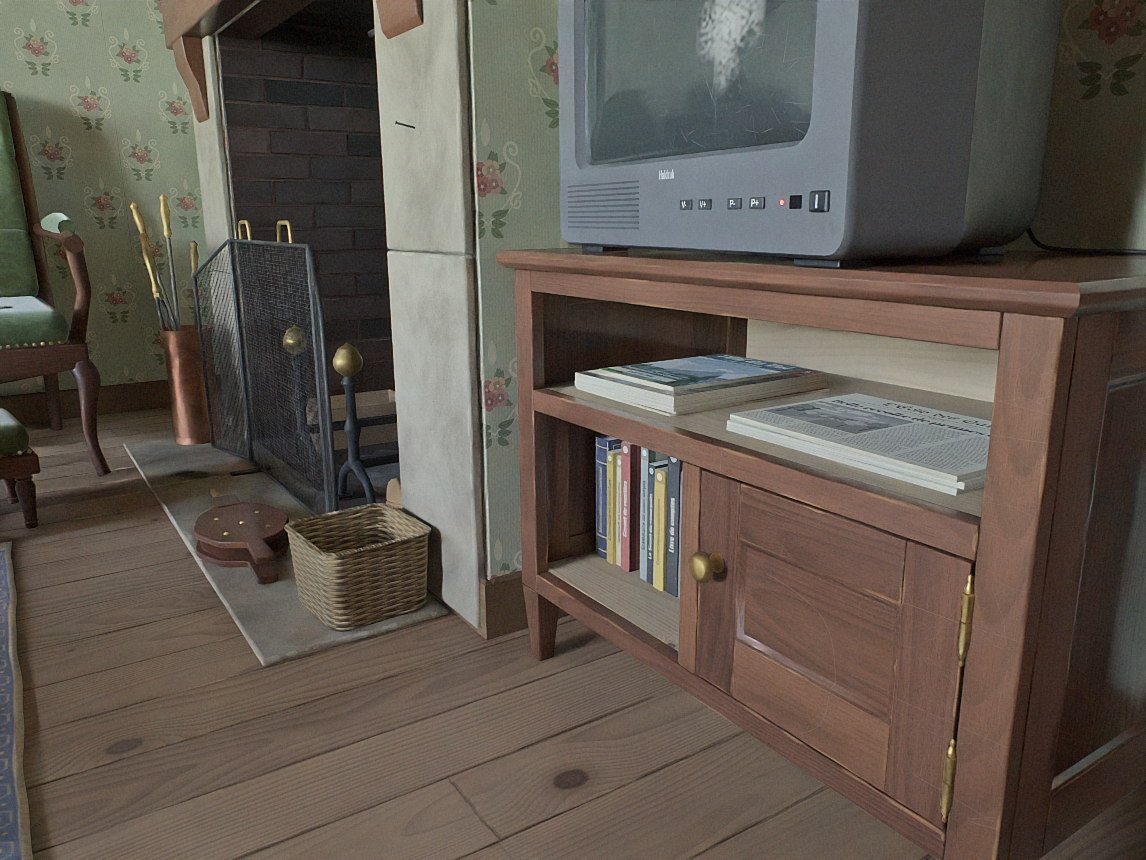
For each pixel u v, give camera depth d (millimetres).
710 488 935
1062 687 713
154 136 2989
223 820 990
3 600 1555
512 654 1361
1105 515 708
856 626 800
